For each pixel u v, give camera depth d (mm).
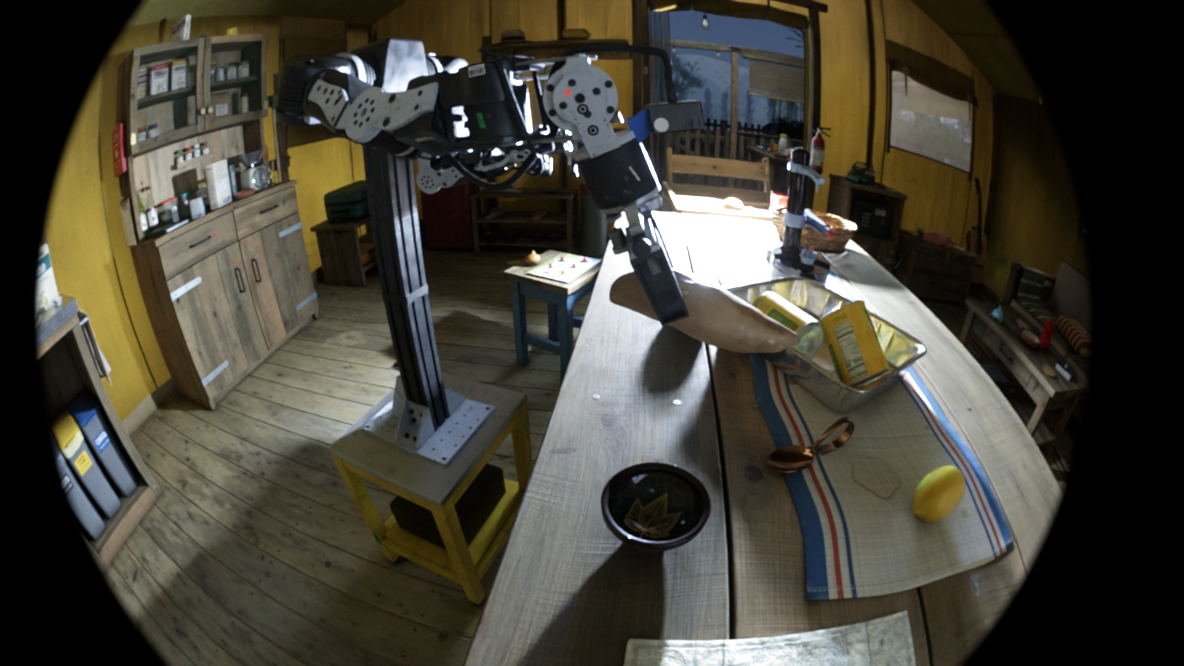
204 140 1613
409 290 751
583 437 472
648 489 378
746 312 368
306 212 2748
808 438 441
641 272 336
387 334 2244
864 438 427
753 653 227
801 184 805
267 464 1322
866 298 791
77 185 801
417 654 783
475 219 3216
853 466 390
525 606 288
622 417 501
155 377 1497
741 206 1403
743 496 380
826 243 1044
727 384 550
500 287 2774
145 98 969
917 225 2838
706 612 272
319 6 2115
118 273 1204
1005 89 1704
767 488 385
